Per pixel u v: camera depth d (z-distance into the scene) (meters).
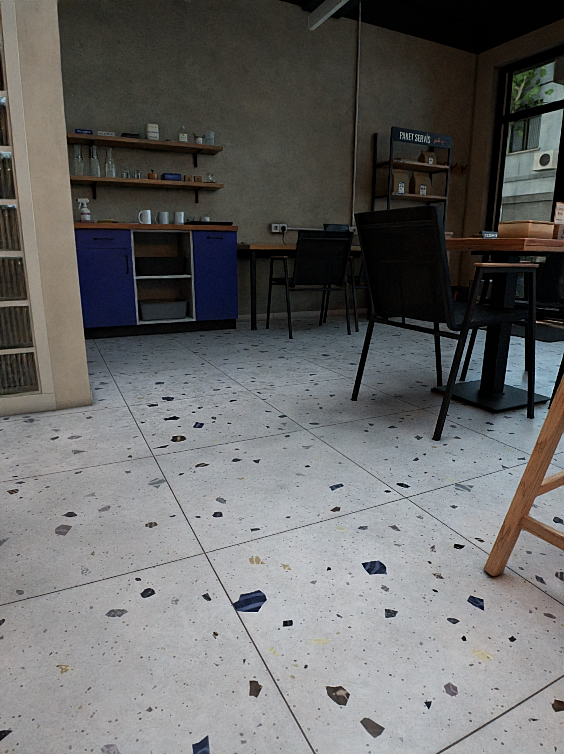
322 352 3.301
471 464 1.560
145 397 2.263
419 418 1.996
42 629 0.856
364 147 4.868
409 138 4.733
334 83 4.554
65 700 0.715
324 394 2.328
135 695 0.728
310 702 0.721
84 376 2.096
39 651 0.806
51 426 1.877
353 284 4.142
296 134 4.515
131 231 3.664
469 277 5.729
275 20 4.162
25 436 1.771
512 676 0.761
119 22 3.642
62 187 1.877
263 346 3.499
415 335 4.010
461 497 1.347
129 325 3.872
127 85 3.784
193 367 2.855
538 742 0.649
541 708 0.702
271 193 4.552
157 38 3.790
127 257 3.642
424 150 5.201
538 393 2.361
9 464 1.534
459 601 0.938
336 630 0.866
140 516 1.242
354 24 4.493
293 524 1.213
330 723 0.686
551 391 2.397
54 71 1.764
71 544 1.116
